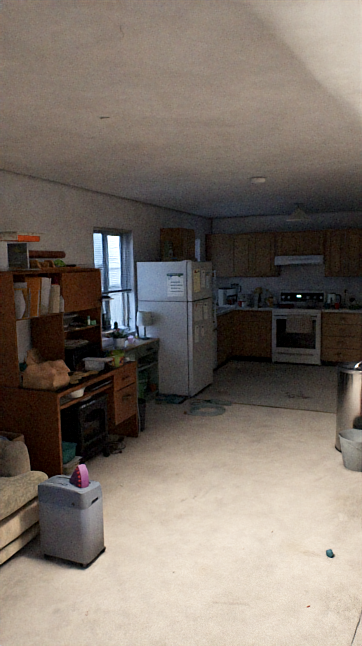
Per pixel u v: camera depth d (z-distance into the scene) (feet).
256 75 6.515
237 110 8.017
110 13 4.829
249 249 26.211
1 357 11.897
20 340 13.489
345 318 23.846
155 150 10.782
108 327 16.480
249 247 26.197
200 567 8.650
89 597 7.924
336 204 22.088
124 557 8.983
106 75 6.423
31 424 11.711
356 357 23.871
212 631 7.150
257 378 22.426
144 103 7.581
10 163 11.892
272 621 7.327
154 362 19.325
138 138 9.713
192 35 5.330
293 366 24.814
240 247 26.397
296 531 9.742
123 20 4.973
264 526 9.946
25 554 9.130
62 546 8.751
